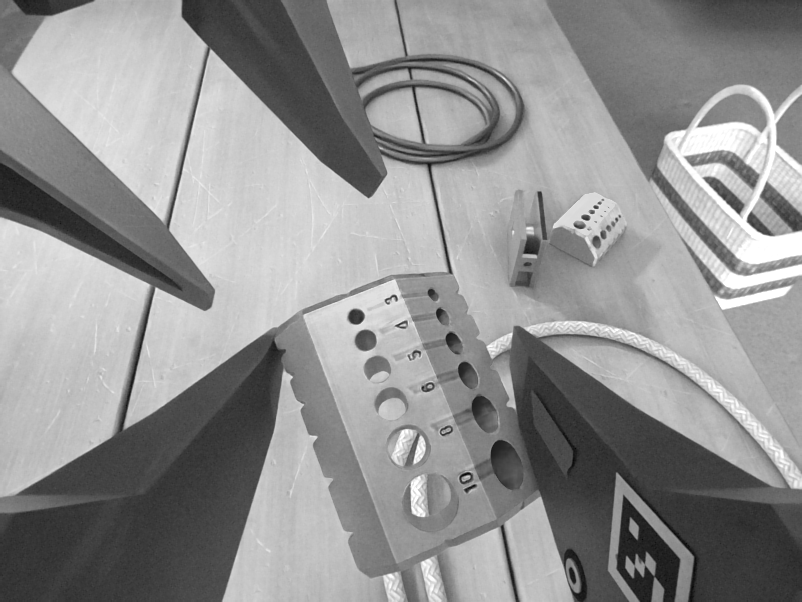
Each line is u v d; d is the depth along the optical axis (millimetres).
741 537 56
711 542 61
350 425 107
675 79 2160
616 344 393
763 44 2350
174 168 503
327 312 113
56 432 343
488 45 655
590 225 433
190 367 374
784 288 1448
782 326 1423
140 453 80
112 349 382
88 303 406
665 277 434
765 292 1436
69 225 109
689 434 352
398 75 610
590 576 91
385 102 576
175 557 80
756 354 1368
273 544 306
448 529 103
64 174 92
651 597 73
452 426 108
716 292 1415
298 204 477
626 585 79
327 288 420
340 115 119
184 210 469
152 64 613
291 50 122
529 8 717
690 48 2315
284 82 130
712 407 364
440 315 123
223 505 96
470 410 113
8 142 89
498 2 726
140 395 360
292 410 356
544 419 104
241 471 102
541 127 555
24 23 2329
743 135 1533
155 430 85
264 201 478
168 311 403
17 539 51
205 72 606
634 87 2118
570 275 433
